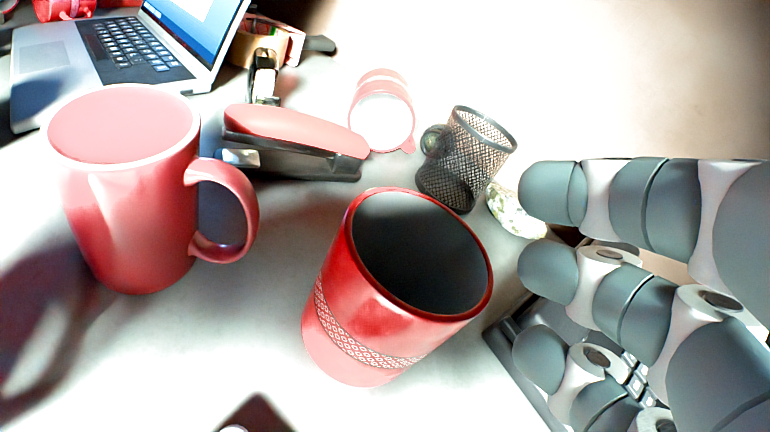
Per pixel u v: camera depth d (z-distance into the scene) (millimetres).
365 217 171
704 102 242
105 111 124
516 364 116
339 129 285
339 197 295
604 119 335
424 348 134
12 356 100
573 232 405
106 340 134
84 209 109
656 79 275
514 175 446
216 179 139
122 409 115
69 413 100
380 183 337
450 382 196
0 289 117
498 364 219
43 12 321
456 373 203
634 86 297
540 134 401
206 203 230
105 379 120
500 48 399
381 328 124
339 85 504
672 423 56
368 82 358
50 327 121
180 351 149
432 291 192
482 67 427
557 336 109
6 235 137
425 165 384
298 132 253
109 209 112
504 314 231
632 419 63
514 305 238
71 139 104
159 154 117
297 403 154
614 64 305
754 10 165
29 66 234
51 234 155
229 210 235
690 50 236
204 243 181
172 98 150
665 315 61
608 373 84
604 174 77
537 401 193
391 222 185
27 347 108
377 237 193
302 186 287
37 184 172
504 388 205
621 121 321
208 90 339
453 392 191
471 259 163
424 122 524
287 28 451
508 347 212
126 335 141
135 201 117
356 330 133
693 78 244
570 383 91
